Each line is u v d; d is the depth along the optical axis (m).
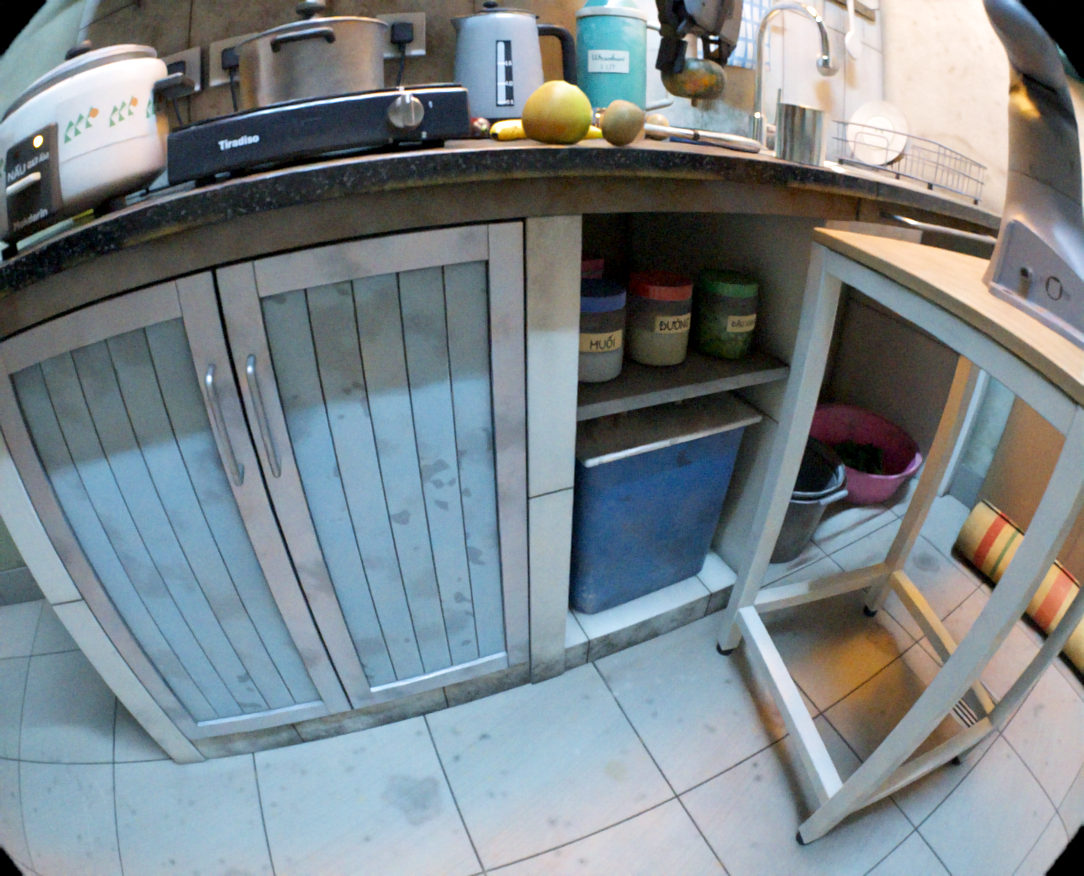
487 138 0.749
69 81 0.284
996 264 0.399
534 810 0.707
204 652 0.622
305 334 0.488
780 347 0.796
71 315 0.369
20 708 0.678
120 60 0.339
